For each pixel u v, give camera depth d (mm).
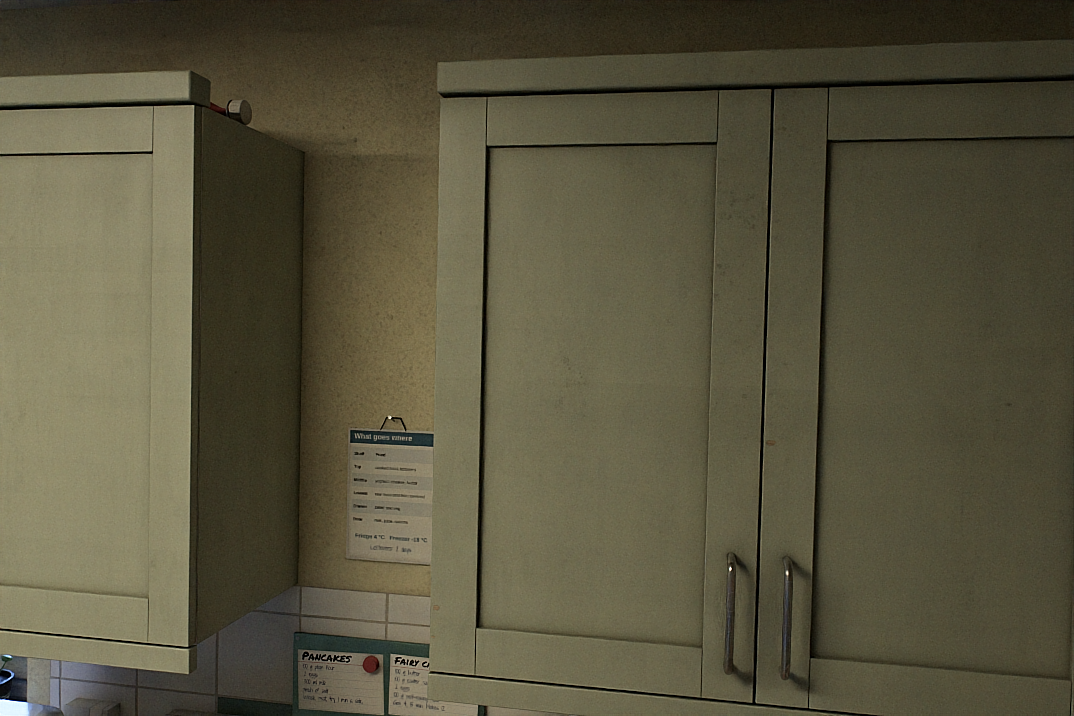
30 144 1196
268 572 1379
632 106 1043
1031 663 984
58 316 1204
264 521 1361
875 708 1009
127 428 1188
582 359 1070
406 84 1424
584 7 1367
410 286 1432
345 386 1457
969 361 987
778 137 1012
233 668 1502
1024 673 985
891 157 997
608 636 1072
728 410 1031
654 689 1056
